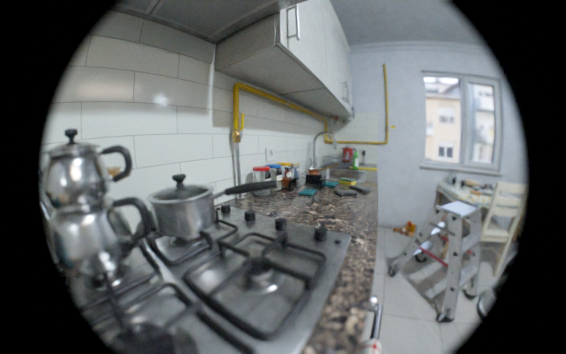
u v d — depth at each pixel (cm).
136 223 40.2
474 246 78.5
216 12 36.1
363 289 24.3
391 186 203.3
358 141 211.7
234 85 65.3
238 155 71.9
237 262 32.3
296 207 65.2
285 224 46.2
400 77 169.0
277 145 105.6
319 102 117.8
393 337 68.3
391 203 206.6
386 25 125.7
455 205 89.9
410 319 77.3
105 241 18.5
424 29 111.6
